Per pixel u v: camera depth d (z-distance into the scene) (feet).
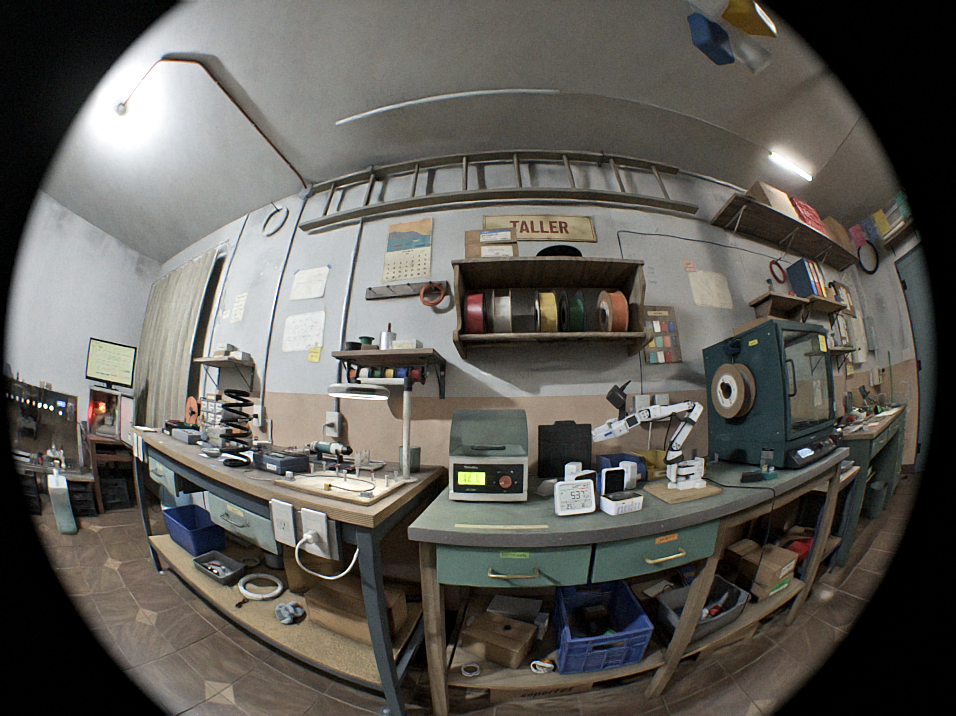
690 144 3.417
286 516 1.672
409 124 3.944
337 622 2.006
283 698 0.965
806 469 1.283
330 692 1.360
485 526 1.768
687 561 1.402
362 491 1.943
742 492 1.491
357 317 4.346
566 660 1.528
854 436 1.444
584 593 2.588
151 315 5.375
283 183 4.876
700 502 1.599
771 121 1.729
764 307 3.159
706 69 1.611
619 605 2.289
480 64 2.722
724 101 2.041
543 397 3.747
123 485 2.989
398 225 4.583
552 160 4.503
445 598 3.336
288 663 1.607
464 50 2.452
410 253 4.431
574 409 3.660
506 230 3.435
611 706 1.131
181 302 5.055
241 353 4.291
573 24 1.752
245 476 1.960
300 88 2.635
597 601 2.671
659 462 3.010
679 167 4.133
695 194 4.008
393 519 2.079
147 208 3.560
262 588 2.376
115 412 3.395
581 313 3.247
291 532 1.645
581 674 1.422
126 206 2.924
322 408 4.142
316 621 2.043
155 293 5.635
